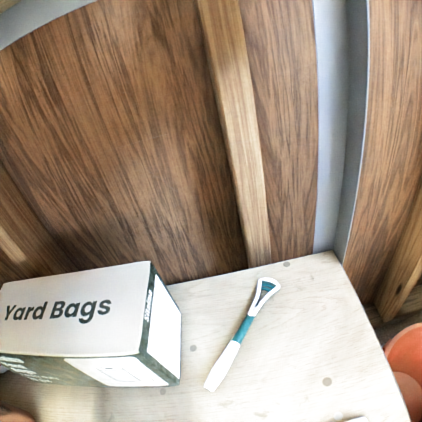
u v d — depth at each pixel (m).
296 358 0.293
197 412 0.265
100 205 0.434
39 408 0.278
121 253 0.516
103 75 0.297
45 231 0.442
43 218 0.433
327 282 0.363
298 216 0.504
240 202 0.355
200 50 0.295
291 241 0.549
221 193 0.449
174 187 0.430
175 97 0.333
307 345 0.302
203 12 0.199
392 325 0.755
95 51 0.274
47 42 0.250
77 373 0.257
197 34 0.280
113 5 0.239
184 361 0.316
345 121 0.265
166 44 0.284
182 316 0.368
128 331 0.230
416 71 0.321
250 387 0.278
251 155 0.309
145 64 0.297
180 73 0.312
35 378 0.293
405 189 0.488
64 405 0.282
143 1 0.243
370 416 0.220
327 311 0.330
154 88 0.321
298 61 0.314
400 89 0.343
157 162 0.396
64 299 0.272
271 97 0.347
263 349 0.311
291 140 0.396
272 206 0.480
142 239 0.497
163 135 0.368
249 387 0.278
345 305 0.329
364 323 0.304
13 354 0.229
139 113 0.341
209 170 0.417
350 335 0.297
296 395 0.260
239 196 0.348
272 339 0.318
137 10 0.249
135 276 0.281
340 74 0.229
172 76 0.313
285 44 0.297
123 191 0.422
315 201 0.483
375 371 0.255
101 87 0.307
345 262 0.626
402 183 0.476
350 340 0.292
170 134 0.368
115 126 0.348
